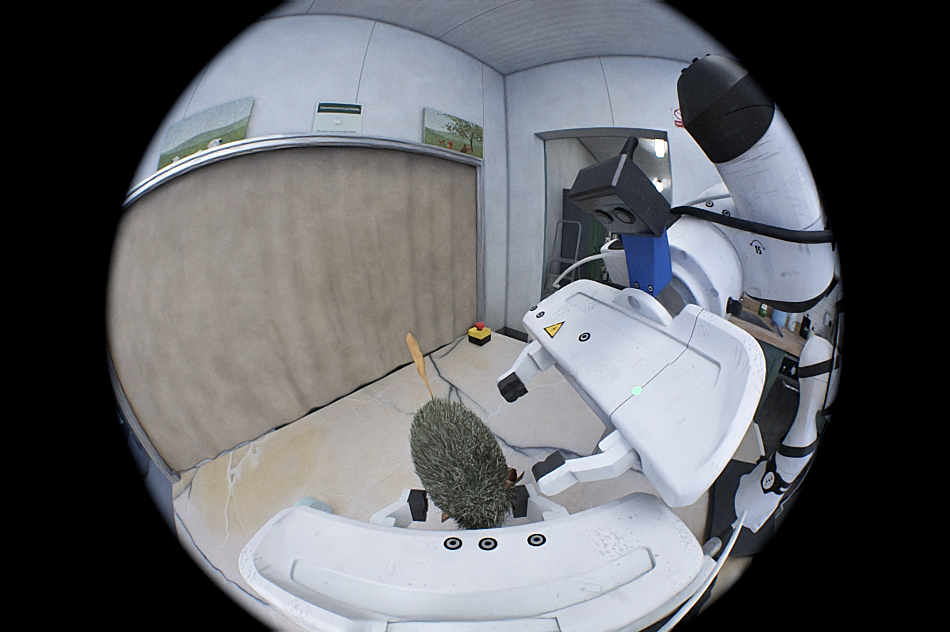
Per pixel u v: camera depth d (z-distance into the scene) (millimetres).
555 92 1310
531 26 665
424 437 126
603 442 86
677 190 1052
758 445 229
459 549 65
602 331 134
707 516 173
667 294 134
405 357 824
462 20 641
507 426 559
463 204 849
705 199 98
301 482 337
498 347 947
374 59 716
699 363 72
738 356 51
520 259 2200
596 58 874
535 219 1971
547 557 55
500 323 2502
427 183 695
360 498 343
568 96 1262
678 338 89
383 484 387
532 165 1778
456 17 600
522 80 1421
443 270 859
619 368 104
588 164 3610
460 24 691
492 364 833
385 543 64
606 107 1116
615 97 1015
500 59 1201
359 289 622
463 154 723
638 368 96
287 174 359
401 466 437
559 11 413
